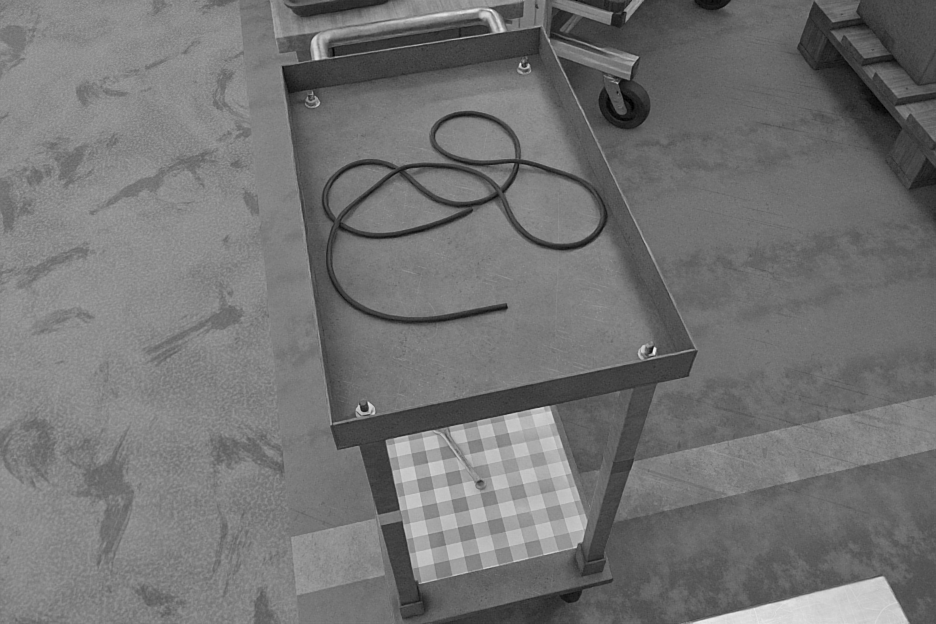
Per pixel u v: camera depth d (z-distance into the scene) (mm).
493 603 1170
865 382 1552
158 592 1336
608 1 1781
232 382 1579
